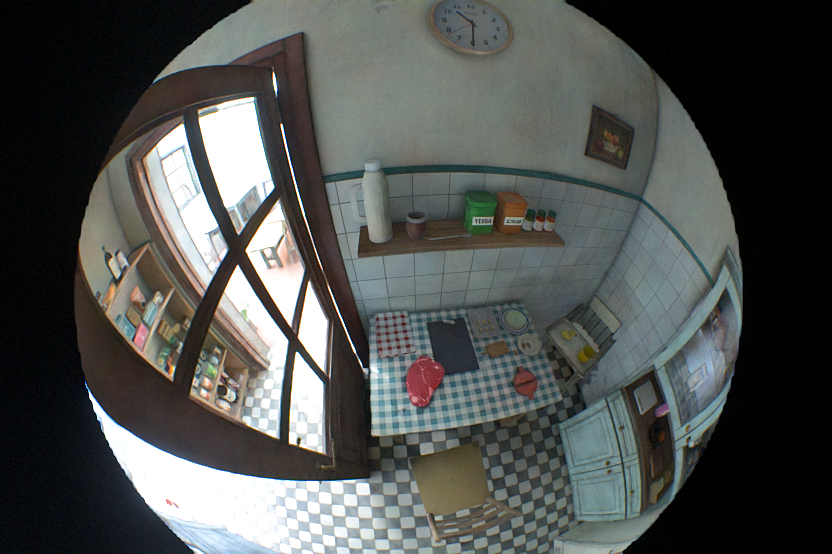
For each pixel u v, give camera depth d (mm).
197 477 1070
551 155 784
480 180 880
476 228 904
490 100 626
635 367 1063
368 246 893
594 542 403
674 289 727
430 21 355
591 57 340
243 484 1189
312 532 1009
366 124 685
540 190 912
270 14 198
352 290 1289
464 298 1429
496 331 1335
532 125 689
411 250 881
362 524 1111
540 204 969
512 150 782
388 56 489
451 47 451
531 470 1317
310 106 595
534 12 237
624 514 405
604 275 1401
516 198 856
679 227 616
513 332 1306
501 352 1224
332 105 609
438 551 936
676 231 647
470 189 911
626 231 1086
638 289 1062
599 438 969
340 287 1252
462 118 688
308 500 1210
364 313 1445
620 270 1230
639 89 335
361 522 1123
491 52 442
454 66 526
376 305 1400
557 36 318
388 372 1200
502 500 1188
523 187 904
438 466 1101
